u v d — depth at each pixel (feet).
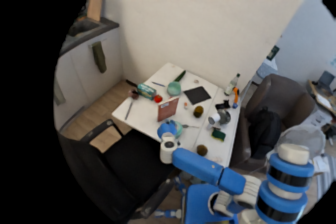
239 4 3.025
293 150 0.669
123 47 5.146
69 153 1.548
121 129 5.038
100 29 3.925
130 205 1.870
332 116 7.691
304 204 0.588
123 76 6.380
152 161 3.264
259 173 5.626
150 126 3.017
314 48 7.099
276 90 4.541
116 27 4.430
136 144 3.392
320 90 7.686
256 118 4.428
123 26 4.488
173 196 4.180
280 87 4.469
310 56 7.464
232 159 4.601
